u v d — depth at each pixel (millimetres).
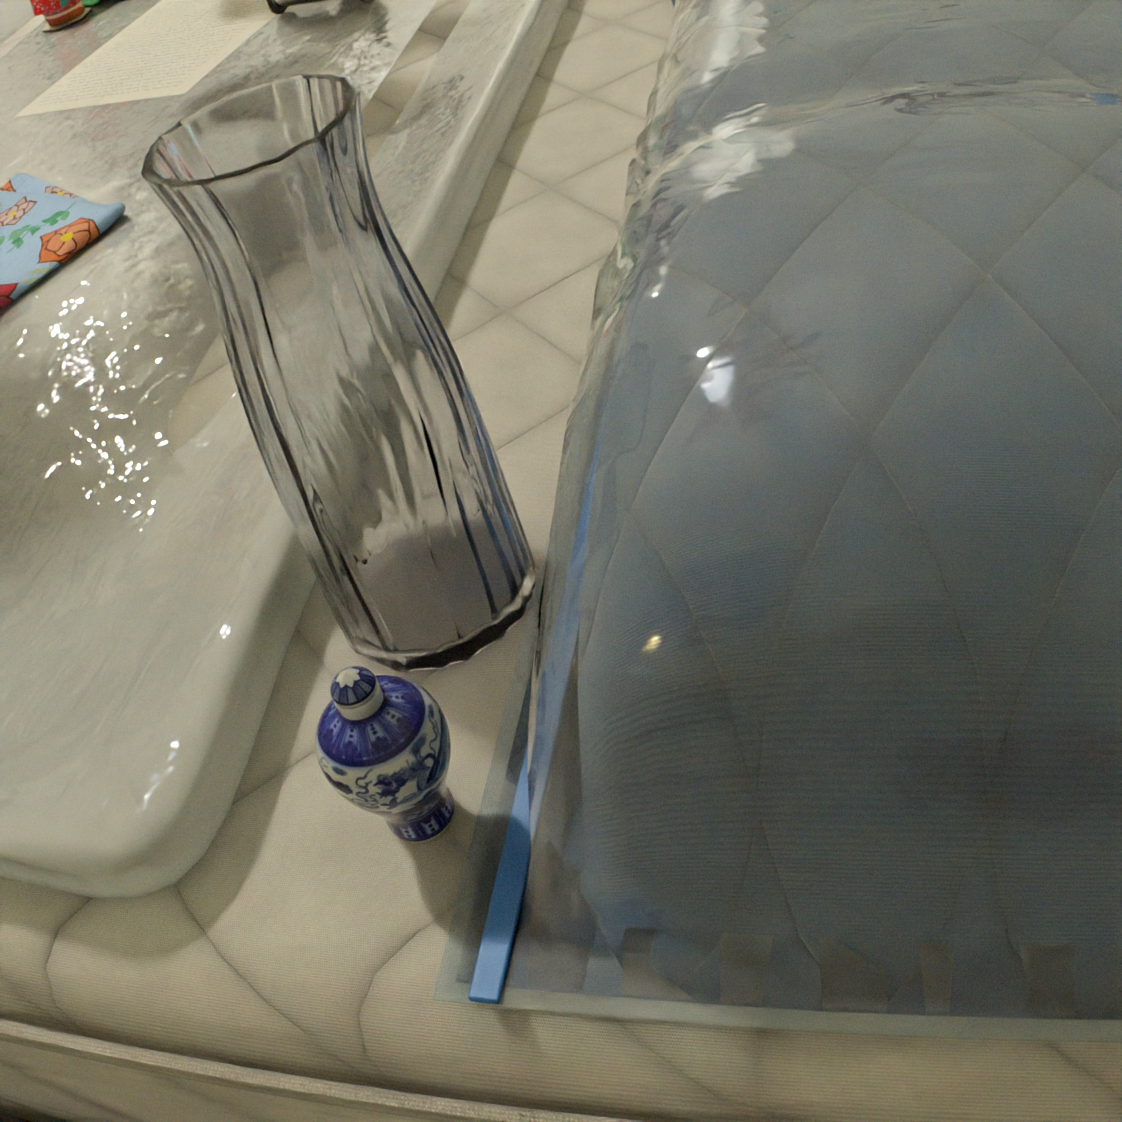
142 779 436
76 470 586
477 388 559
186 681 466
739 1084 332
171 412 603
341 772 351
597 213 649
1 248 780
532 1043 348
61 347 680
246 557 510
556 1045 346
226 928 385
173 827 417
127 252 748
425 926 370
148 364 642
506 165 713
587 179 679
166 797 427
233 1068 376
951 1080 314
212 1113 433
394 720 351
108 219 769
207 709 454
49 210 800
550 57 820
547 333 578
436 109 796
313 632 470
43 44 1172
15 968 402
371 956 368
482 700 429
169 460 573
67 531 552
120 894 401
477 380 563
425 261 651
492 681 434
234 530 525
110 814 427
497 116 766
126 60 1042
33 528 560
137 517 547
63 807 434
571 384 546
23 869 417
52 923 401
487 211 677
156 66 1005
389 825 388
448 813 389
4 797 443
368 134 791
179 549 524
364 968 366
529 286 611
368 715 347
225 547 518
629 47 806
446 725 366
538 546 477
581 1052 344
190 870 403
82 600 515
